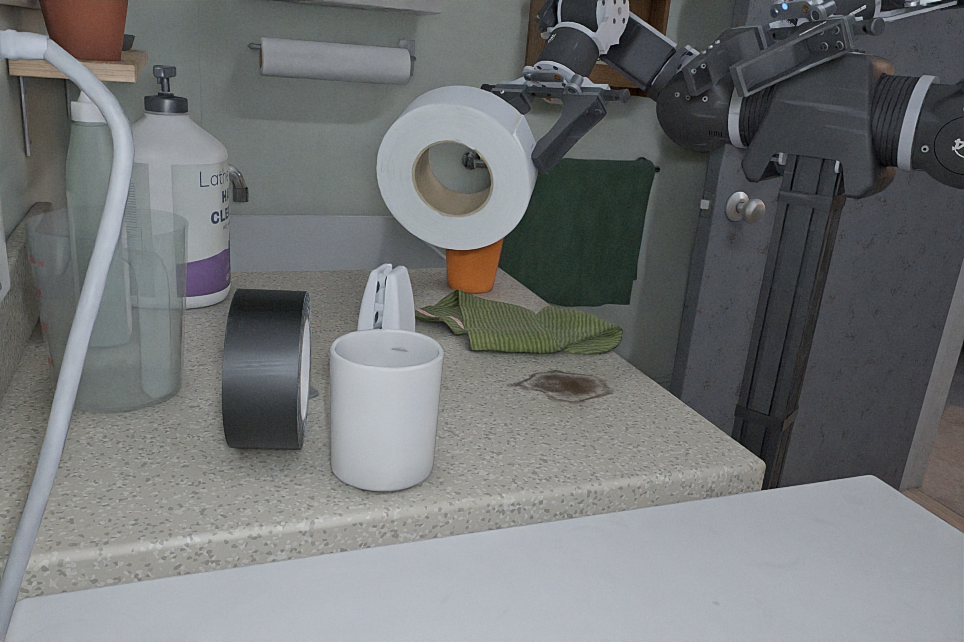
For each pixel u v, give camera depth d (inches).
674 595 17.97
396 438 21.22
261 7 59.52
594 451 25.14
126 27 56.87
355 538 20.82
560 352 33.38
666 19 68.08
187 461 22.58
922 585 19.08
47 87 42.47
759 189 69.53
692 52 40.03
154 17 57.28
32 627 15.44
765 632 17.02
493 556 18.81
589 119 30.92
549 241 71.19
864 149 33.99
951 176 33.02
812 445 84.82
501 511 22.22
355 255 66.42
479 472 23.31
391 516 21.03
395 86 64.88
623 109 72.78
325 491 21.66
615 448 25.45
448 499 21.77
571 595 17.68
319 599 16.88
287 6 60.12
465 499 21.87
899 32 71.06
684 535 20.31
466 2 64.69
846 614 17.81
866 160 34.03
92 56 34.47
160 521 19.74
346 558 18.29
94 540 18.81
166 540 19.09
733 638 16.76
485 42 66.30
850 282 79.05
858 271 79.06
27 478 21.09
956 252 85.34
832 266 77.08
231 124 61.44
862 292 80.39
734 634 16.88
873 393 86.76
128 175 11.93
